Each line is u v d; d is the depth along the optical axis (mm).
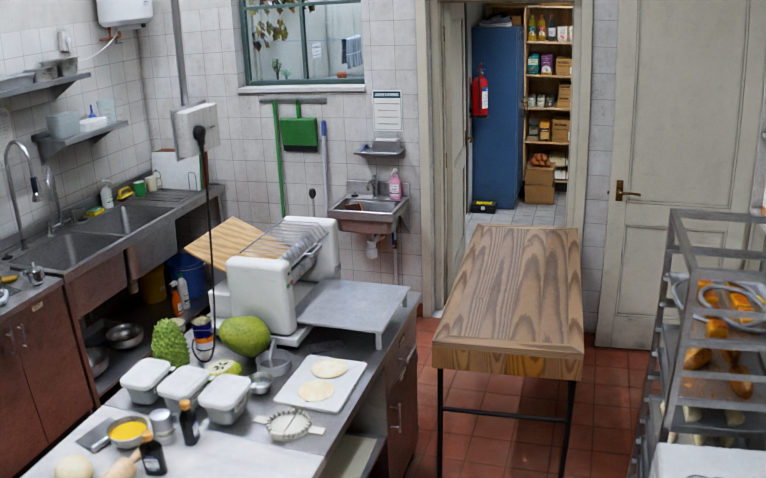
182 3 4069
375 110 3924
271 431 1791
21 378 2756
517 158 6175
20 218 3329
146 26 4216
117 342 3698
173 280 4158
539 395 3399
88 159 3933
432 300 4307
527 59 6626
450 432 3150
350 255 4351
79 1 3677
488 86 6008
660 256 3518
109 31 3855
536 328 2574
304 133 4089
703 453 1637
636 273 3595
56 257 3561
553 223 5944
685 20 3033
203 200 4195
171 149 4402
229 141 4332
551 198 6439
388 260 4274
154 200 4062
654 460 1728
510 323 2627
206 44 4124
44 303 2891
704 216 1962
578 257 3238
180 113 1605
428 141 3881
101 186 4077
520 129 6307
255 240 2388
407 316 2489
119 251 3412
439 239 4224
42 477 1626
